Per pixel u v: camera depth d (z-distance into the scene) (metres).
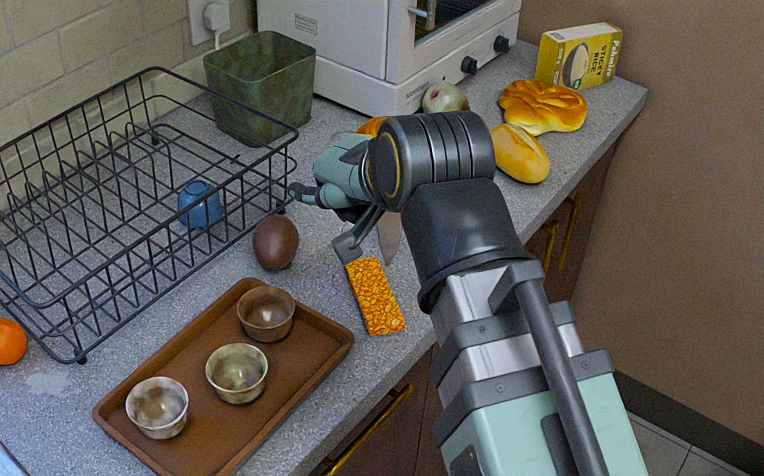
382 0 1.034
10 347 0.752
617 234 1.572
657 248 1.521
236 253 0.940
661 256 1.524
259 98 1.060
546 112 1.165
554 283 1.507
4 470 0.665
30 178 1.004
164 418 0.725
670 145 1.375
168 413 0.730
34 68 0.929
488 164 0.501
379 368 0.806
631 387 1.778
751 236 1.352
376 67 1.112
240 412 0.745
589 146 1.166
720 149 1.306
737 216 1.352
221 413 0.742
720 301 1.478
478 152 0.497
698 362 1.599
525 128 1.172
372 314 0.848
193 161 1.093
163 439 0.695
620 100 1.292
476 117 0.510
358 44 1.109
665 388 1.706
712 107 1.273
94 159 0.924
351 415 0.768
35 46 0.915
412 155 0.483
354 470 0.978
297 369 0.793
